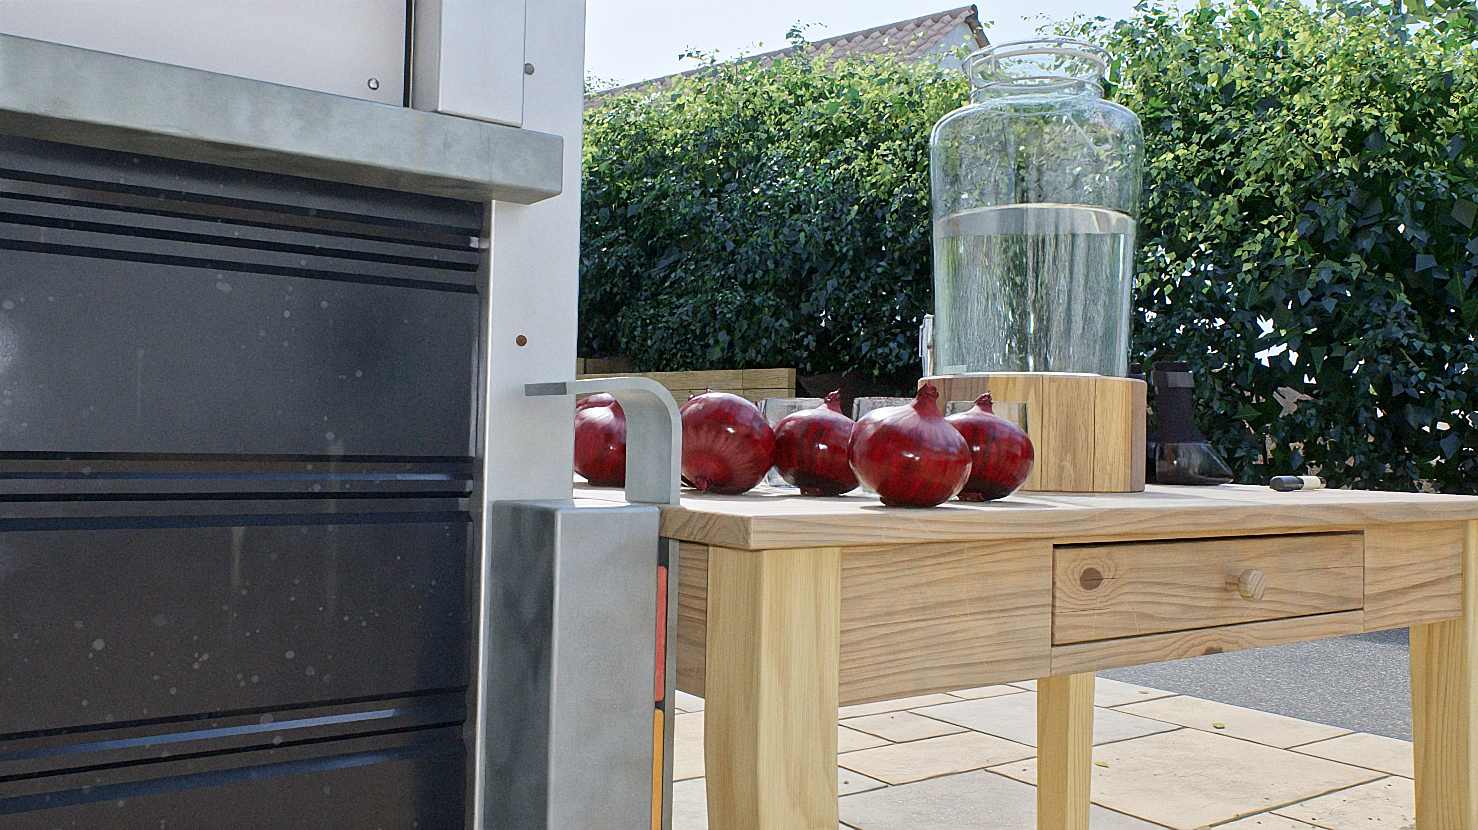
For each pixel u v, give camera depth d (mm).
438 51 761
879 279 9604
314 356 775
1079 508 906
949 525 823
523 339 843
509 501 813
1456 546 1326
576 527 758
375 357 798
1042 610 931
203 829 735
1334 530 1179
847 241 9627
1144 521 948
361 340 793
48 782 695
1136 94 9955
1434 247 7705
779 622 772
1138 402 1262
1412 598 1268
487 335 831
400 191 809
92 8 688
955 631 876
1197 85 8216
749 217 10927
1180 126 8295
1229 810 2799
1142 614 1001
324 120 718
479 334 841
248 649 751
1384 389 7362
